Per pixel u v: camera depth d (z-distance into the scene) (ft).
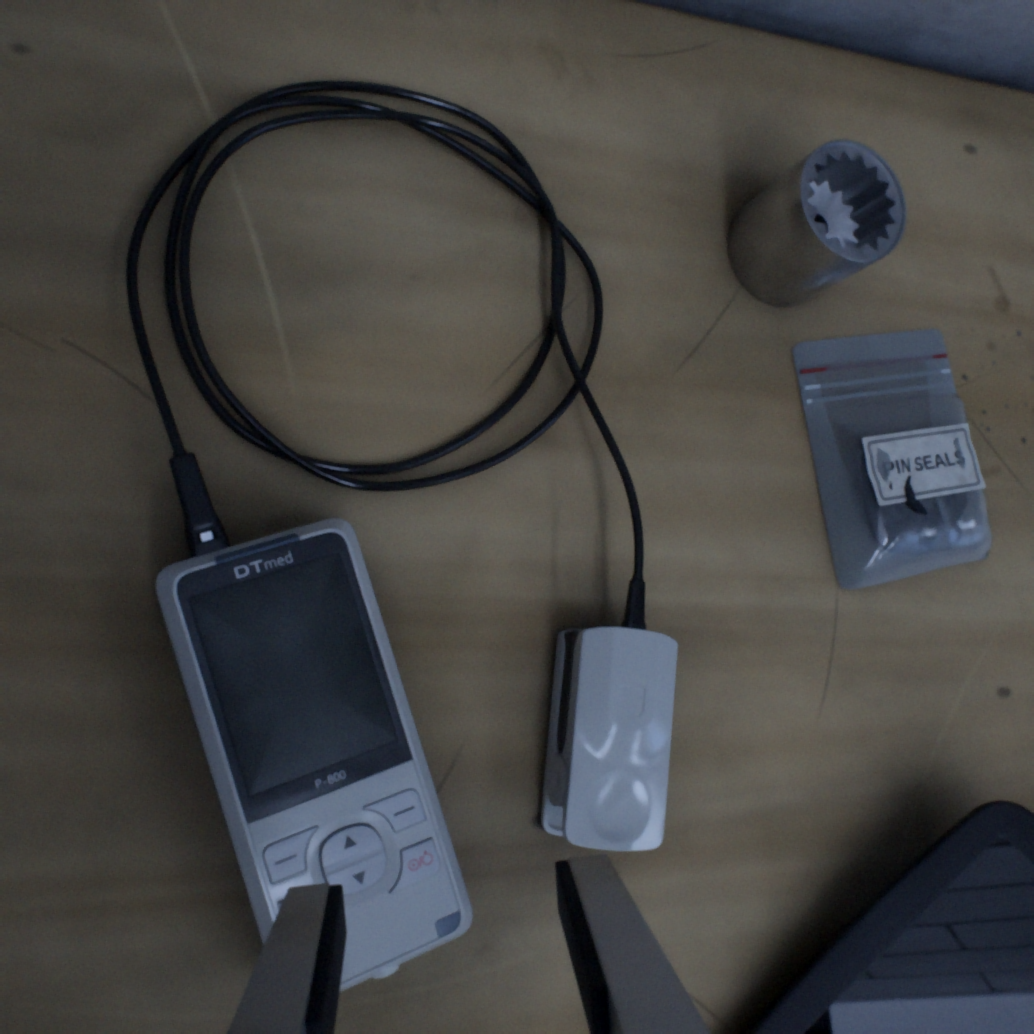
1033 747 1.243
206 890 0.913
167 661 0.928
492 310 1.083
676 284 1.163
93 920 0.880
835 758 1.148
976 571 1.251
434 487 1.035
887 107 1.305
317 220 1.032
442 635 1.017
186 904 0.906
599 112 1.160
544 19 1.153
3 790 0.870
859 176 1.119
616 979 0.388
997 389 1.302
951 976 1.033
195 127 1.003
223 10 1.029
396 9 1.093
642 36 1.194
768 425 1.179
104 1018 0.872
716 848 1.084
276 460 0.985
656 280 1.155
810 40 1.340
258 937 0.922
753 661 1.130
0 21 0.955
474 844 0.999
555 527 1.073
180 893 0.905
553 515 1.074
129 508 0.935
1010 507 1.283
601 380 1.115
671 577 1.110
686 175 1.188
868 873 1.142
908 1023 1.021
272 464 0.984
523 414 1.078
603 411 1.110
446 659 1.015
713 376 1.163
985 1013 1.018
